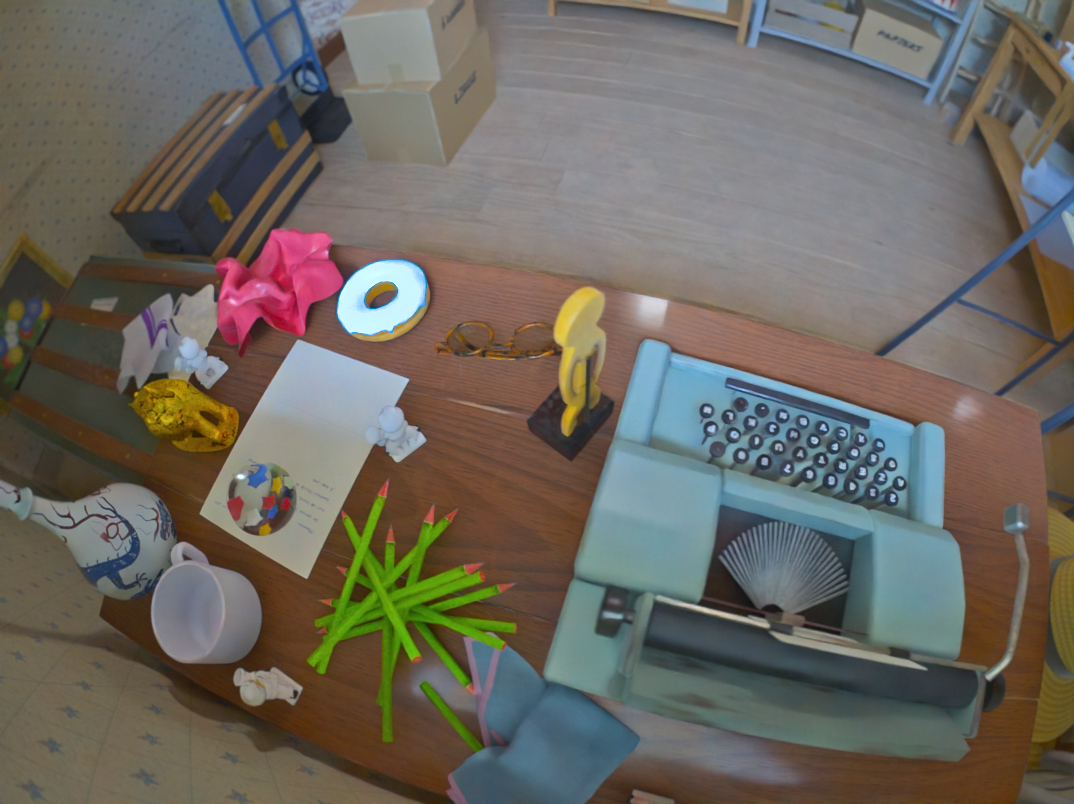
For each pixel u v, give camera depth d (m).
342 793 0.325
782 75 1.894
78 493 1.205
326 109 1.824
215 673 0.376
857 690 0.286
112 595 0.342
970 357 1.339
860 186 1.608
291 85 1.821
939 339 1.361
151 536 0.362
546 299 0.510
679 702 0.279
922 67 1.748
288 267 0.533
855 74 1.951
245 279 0.487
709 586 0.362
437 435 0.458
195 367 0.453
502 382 0.476
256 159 1.303
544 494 0.437
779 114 1.762
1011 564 0.400
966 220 1.573
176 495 0.438
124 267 0.884
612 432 0.457
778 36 2.065
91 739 0.204
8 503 0.233
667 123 1.714
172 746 0.266
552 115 1.736
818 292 1.416
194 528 0.425
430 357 0.488
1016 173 1.411
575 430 0.430
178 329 0.762
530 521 0.428
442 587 0.354
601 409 0.437
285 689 0.356
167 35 1.079
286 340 0.500
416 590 0.363
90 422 0.751
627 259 1.456
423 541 0.376
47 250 1.002
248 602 0.371
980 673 0.277
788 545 0.355
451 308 0.508
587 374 0.353
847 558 0.366
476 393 0.472
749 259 1.459
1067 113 0.906
